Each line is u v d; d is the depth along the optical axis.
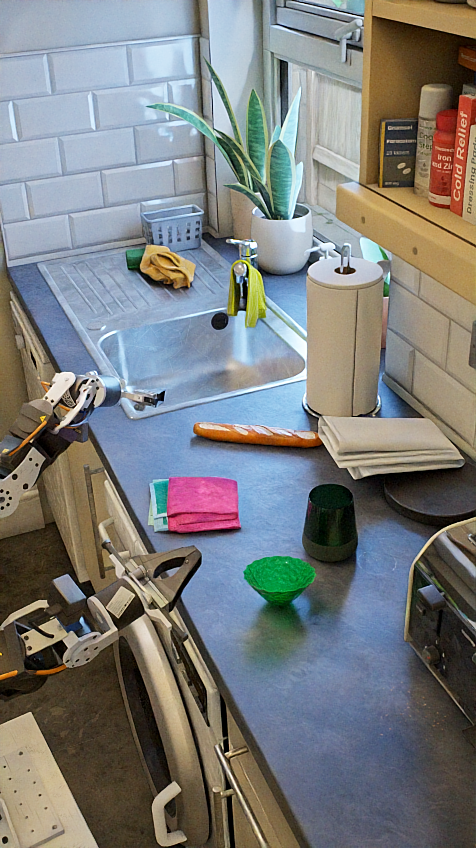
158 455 1.692
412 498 1.517
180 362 2.268
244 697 1.190
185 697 1.537
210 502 1.513
